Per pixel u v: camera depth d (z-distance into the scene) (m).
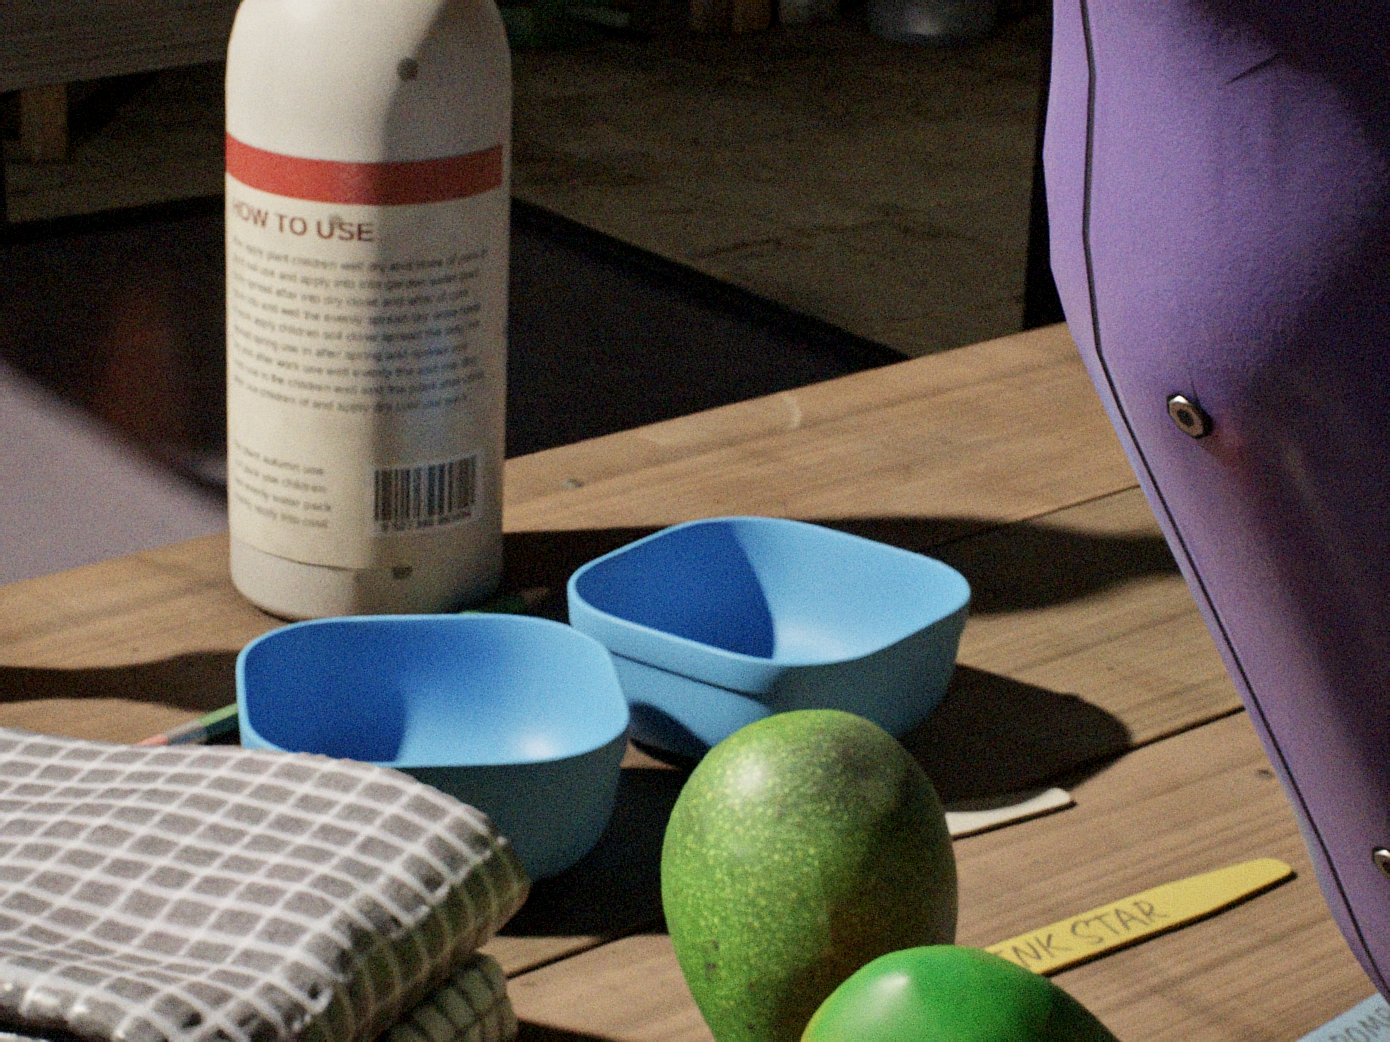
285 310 1.048
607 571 1.021
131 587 1.110
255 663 0.950
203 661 1.056
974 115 5.121
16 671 1.044
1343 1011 0.875
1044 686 1.061
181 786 0.810
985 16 5.550
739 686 0.957
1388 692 0.282
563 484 1.212
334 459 1.059
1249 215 0.264
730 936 0.772
